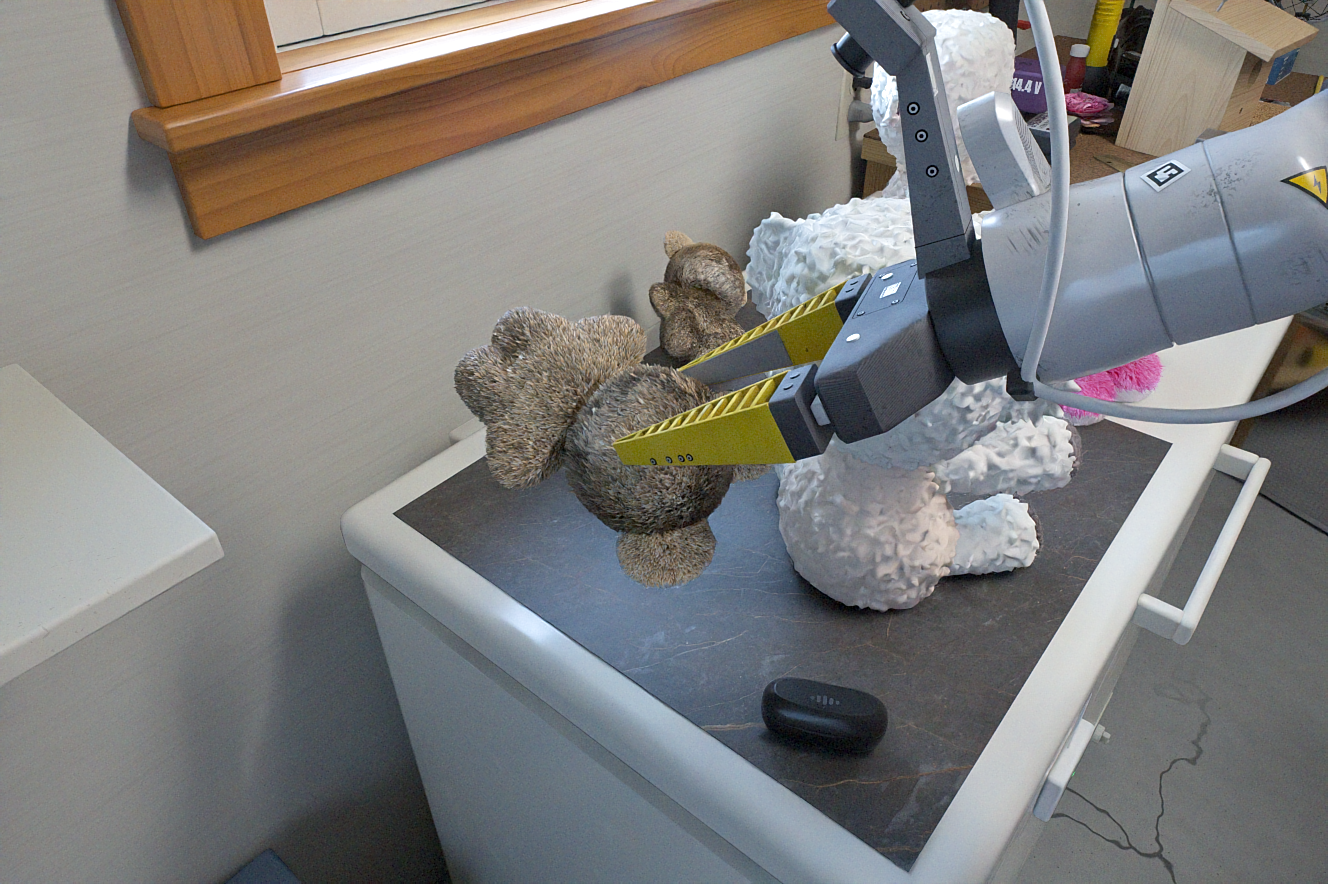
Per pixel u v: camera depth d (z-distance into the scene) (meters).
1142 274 0.315
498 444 0.479
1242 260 0.300
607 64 0.900
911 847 0.519
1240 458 0.831
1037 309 0.321
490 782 0.815
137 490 0.484
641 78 0.946
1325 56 2.303
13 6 0.528
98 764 0.770
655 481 0.443
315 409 0.804
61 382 0.628
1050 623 0.653
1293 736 1.556
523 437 0.477
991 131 0.349
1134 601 0.683
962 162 1.064
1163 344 0.334
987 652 0.632
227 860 0.935
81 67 0.566
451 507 0.756
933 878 0.506
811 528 0.634
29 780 0.726
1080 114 1.349
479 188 0.852
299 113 0.636
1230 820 1.432
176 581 0.451
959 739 0.576
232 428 0.746
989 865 0.519
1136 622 0.696
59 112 0.566
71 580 0.431
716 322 0.904
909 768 0.560
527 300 0.962
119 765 0.787
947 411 0.512
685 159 1.082
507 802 0.811
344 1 0.746
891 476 0.597
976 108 0.353
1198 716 1.588
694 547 0.460
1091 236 0.322
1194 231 0.305
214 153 0.635
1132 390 0.864
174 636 0.780
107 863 0.818
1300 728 1.568
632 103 0.972
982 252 0.356
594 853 0.728
